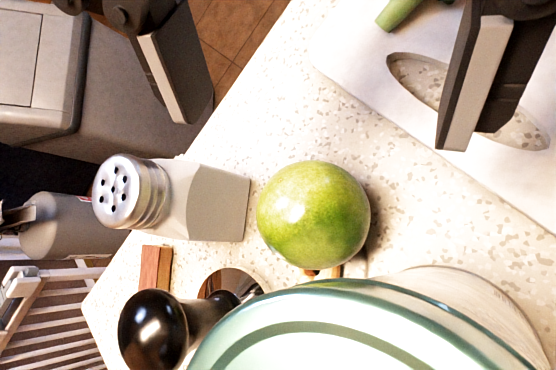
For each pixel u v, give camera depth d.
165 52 0.111
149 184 0.182
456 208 0.175
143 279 0.275
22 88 0.935
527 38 0.072
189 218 0.201
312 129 0.227
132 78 1.141
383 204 0.195
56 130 0.978
